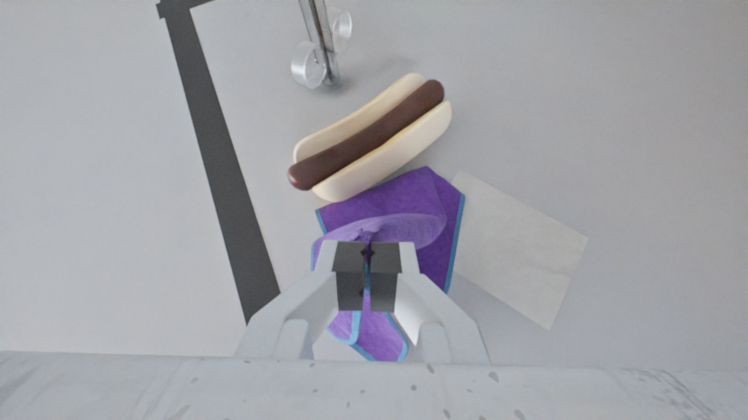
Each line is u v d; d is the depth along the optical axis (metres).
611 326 0.193
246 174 0.249
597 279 0.204
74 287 0.220
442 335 0.058
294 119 0.267
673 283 0.200
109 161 0.261
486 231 0.220
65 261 0.228
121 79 0.297
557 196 0.227
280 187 0.243
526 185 0.232
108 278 0.222
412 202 0.217
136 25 0.326
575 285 0.203
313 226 0.229
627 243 0.212
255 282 0.215
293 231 0.228
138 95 0.288
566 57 0.278
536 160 0.240
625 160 0.236
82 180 0.255
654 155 0.236
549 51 0.282
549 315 0.196
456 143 0.249
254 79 0.288
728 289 0.197
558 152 0.241
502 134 0.250
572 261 0.208
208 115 0.274
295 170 0.192
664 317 0.193
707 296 0.196
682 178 0.228
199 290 0.215
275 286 0.213
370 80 0.280
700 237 0.211
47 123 0.280
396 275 0.077
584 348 0.189
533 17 0.299
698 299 0.196
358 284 0.079
